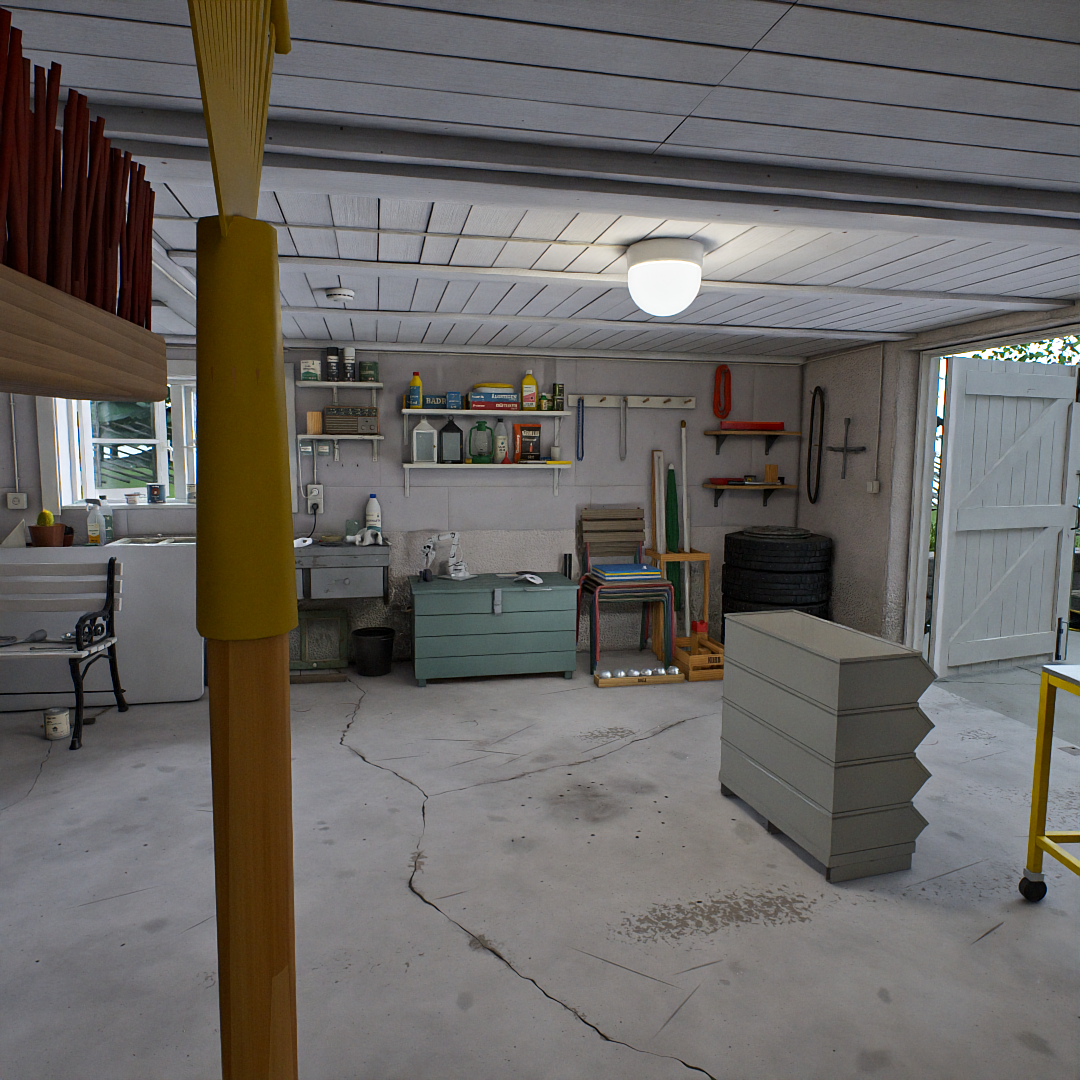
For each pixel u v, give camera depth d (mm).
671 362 4905
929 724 2375
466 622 4217
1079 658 4905
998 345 3725
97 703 3860
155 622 3946
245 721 231
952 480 4260
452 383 4633
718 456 5039
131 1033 1717
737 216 1812
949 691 4213
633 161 1614
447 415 4647
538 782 3025
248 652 229
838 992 1862
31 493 4223
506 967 1944
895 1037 1720
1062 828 2683
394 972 1923
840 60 1228
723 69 1255
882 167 1684
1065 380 4520
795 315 3525
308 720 3697
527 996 1841
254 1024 243
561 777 3072
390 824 2680
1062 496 4641
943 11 1086
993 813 2791
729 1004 1820
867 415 4451
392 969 1934
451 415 4530
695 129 1490
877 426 4341
